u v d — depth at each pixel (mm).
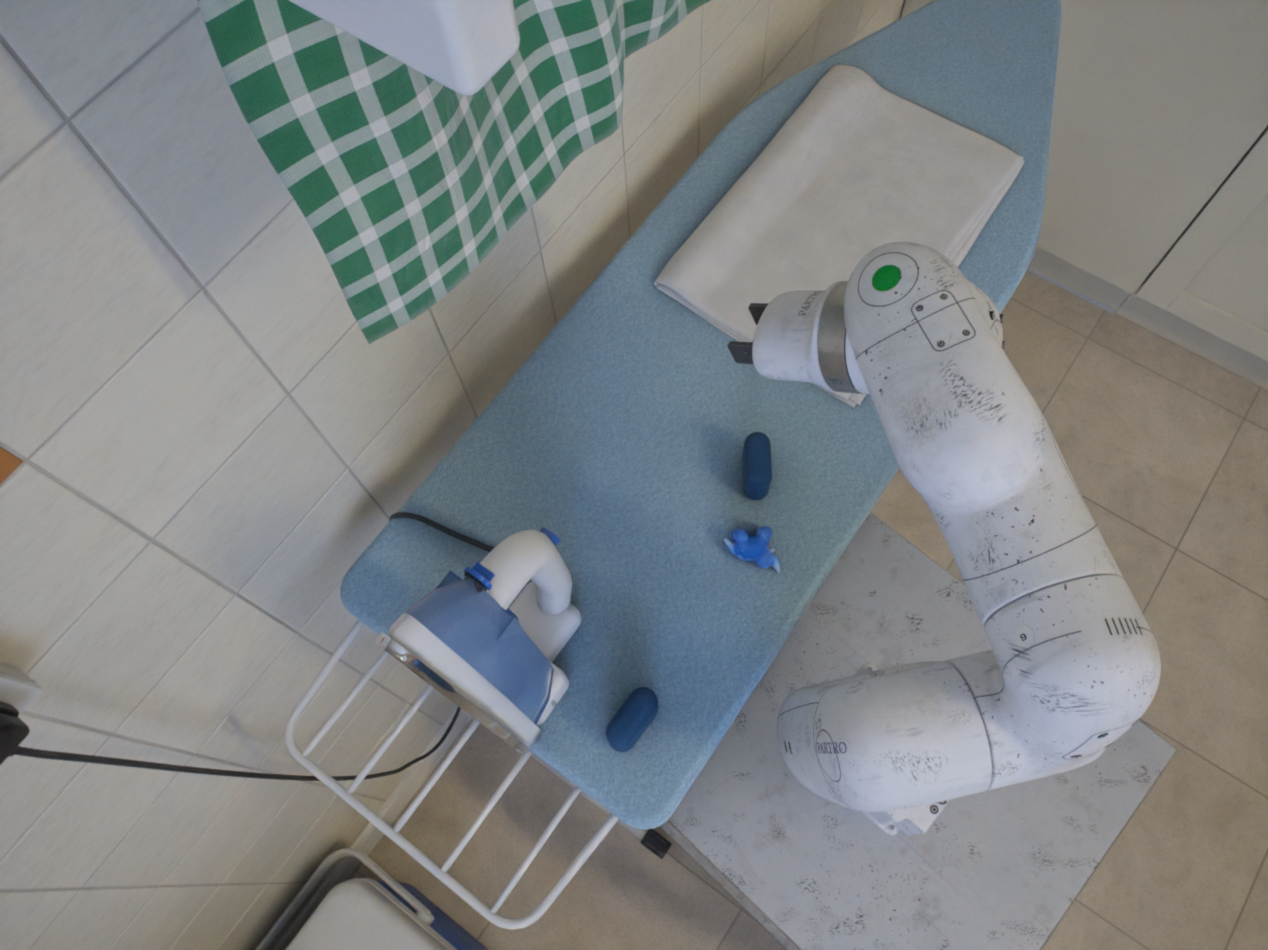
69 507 632
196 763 968
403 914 1341
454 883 804
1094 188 1682
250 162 604
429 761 1632
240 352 691
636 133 1039
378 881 1429
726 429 942
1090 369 1931
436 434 1024
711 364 972
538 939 1559
